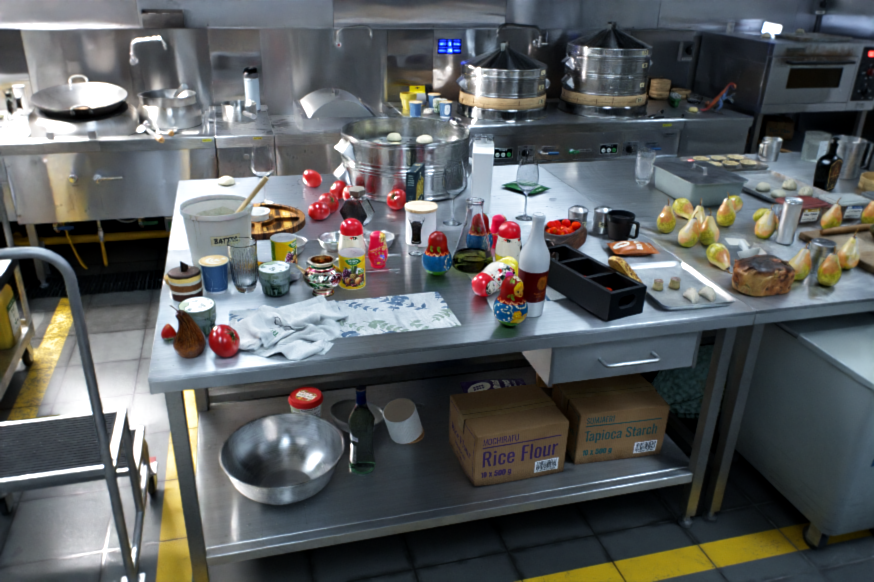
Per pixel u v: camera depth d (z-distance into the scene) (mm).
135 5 4263
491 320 1940
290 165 3948
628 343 1990
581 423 2251
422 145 2726
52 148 3576
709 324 2015
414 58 4704
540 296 1936
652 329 1968
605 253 2408
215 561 1938
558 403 2411
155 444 2713
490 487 2210
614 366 1950
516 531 2352
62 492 2461
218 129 3912
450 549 2273
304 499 2139
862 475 2114
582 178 3229
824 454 2175
